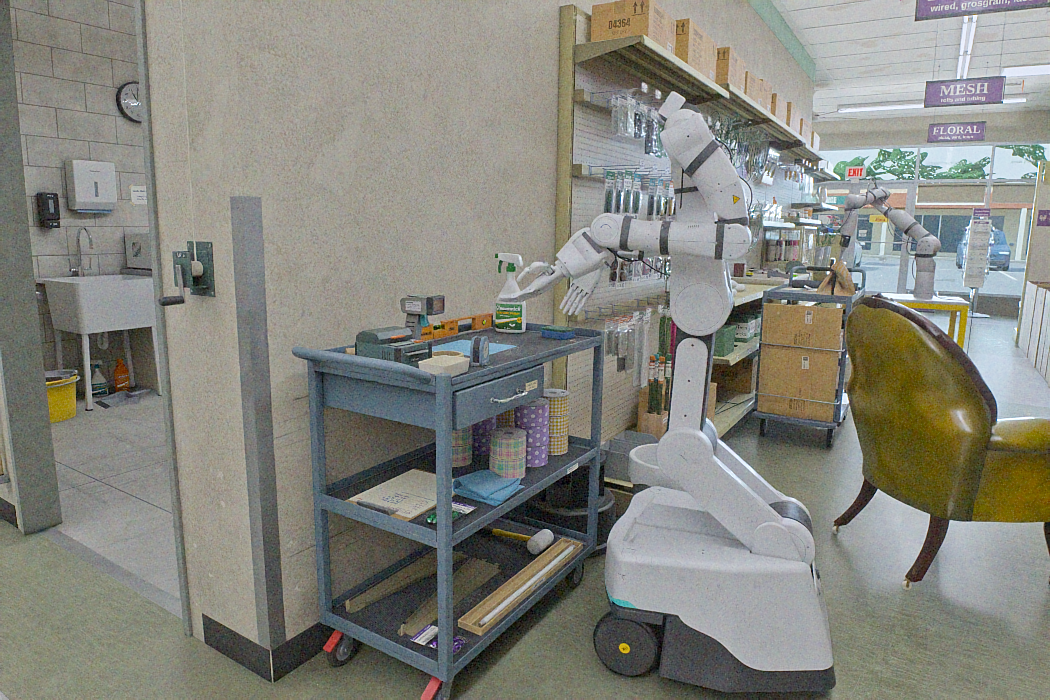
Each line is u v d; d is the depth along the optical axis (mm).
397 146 1970
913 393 2212
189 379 1784
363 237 1894
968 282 10211
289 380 1725
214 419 1745
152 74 1687
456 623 1820
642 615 1752
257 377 1638
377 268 1954
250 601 1777
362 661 1878
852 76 8148
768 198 5898
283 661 1797
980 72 7720
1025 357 6802
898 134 10908
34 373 2557
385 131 1922
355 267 1880
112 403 4523
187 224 1690
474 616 1848
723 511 1804
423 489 1852
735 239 1530
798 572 1695
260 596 1745
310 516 1833
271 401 1683
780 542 1735
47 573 2302
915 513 2926
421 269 2122
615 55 2754
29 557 2409
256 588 1749
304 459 1794
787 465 3529
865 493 2663
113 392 4838
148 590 2210
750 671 1685
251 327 1609
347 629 1782
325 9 1692
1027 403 4895
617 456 2877
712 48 3290
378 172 1916
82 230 4698
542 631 2038
